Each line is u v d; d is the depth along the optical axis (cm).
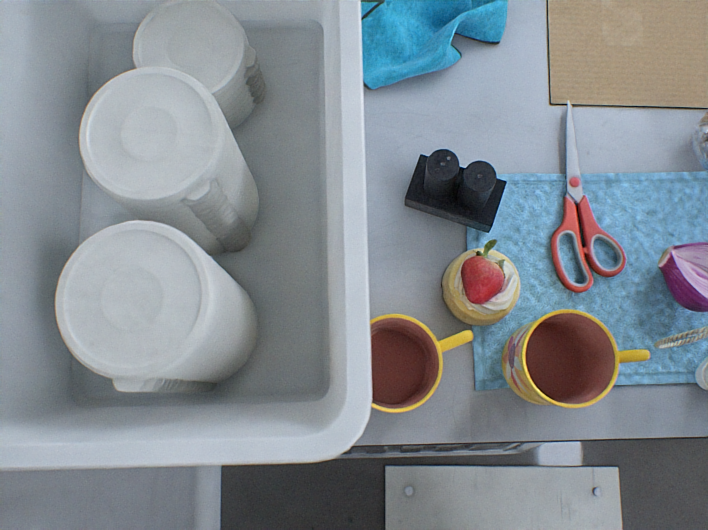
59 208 66.9
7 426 53.1
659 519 141.8
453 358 69.6
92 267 48.2
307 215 71.9
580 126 74.4
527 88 75.3
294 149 73.3
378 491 142.7
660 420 68.5
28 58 62.4
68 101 69.6
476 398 68.9
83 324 47.5
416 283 71.1
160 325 47.5
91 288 47.9
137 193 51.6
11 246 58.6
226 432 46.4
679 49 75.9
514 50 76.1
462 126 74.4
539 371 67.7
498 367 69.1
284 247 71.3
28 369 60.5
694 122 74.6
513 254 71.3
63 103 68.5
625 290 70.6
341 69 48.7
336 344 55.6
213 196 54.8
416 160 73.7
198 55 66.1
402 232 72.1
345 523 141.5
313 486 142.9
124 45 75.6
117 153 52.4
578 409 68.7
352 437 43.8
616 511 140.9
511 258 71.2
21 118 60.8
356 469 143.6
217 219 59.0
